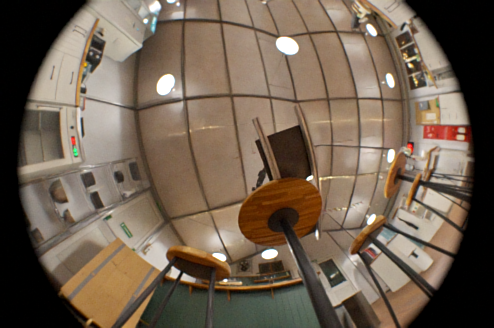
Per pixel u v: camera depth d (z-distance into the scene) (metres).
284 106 2.671
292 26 1.804
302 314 0.533
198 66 1.675
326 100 2.430
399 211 1.540
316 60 2.080
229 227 2.704
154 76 1.370
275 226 0.592
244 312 0.700
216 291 1.026
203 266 0.259
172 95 1.649
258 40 1.908
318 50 1.909
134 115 1.358
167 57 1.348
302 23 1.630
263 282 2.130
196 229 2.354
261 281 2.133
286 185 0.530
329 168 2.982
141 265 0.562
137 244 1.034
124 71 0.883
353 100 2.053
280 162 0.572
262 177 0.907
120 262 0.414
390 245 0.744
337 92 2.197
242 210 0.568
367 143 2.206
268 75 2.321
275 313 0.638
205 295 0.940
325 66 2.046
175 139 1.865
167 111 1.685
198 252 0.263
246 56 1.982
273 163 0.534
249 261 3.024
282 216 0.571
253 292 0.998
